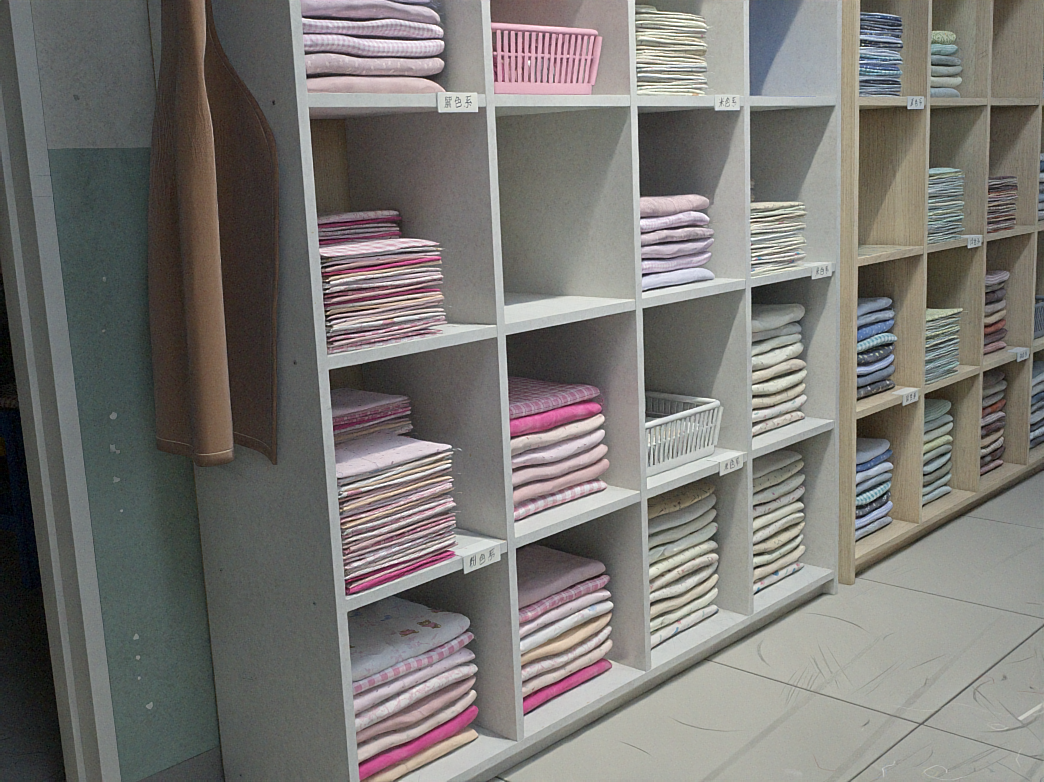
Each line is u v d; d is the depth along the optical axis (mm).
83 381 1762
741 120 2311
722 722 2170
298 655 1779
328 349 1661
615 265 2136
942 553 2999
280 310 1663
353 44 1681
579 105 1961
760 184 2704
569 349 2245
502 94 1833
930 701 2213
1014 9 3342
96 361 1774
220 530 1871
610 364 2183
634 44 2045
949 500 3228
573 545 2324
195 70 1537
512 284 2318
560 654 2156
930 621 2580
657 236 2226
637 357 2138
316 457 1664
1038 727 2100
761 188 2704
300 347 1646
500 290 1869
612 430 2206
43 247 1695
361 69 1697
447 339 1800
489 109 1814
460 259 1903
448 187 1894
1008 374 3526
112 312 1784
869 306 2868
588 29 2009
